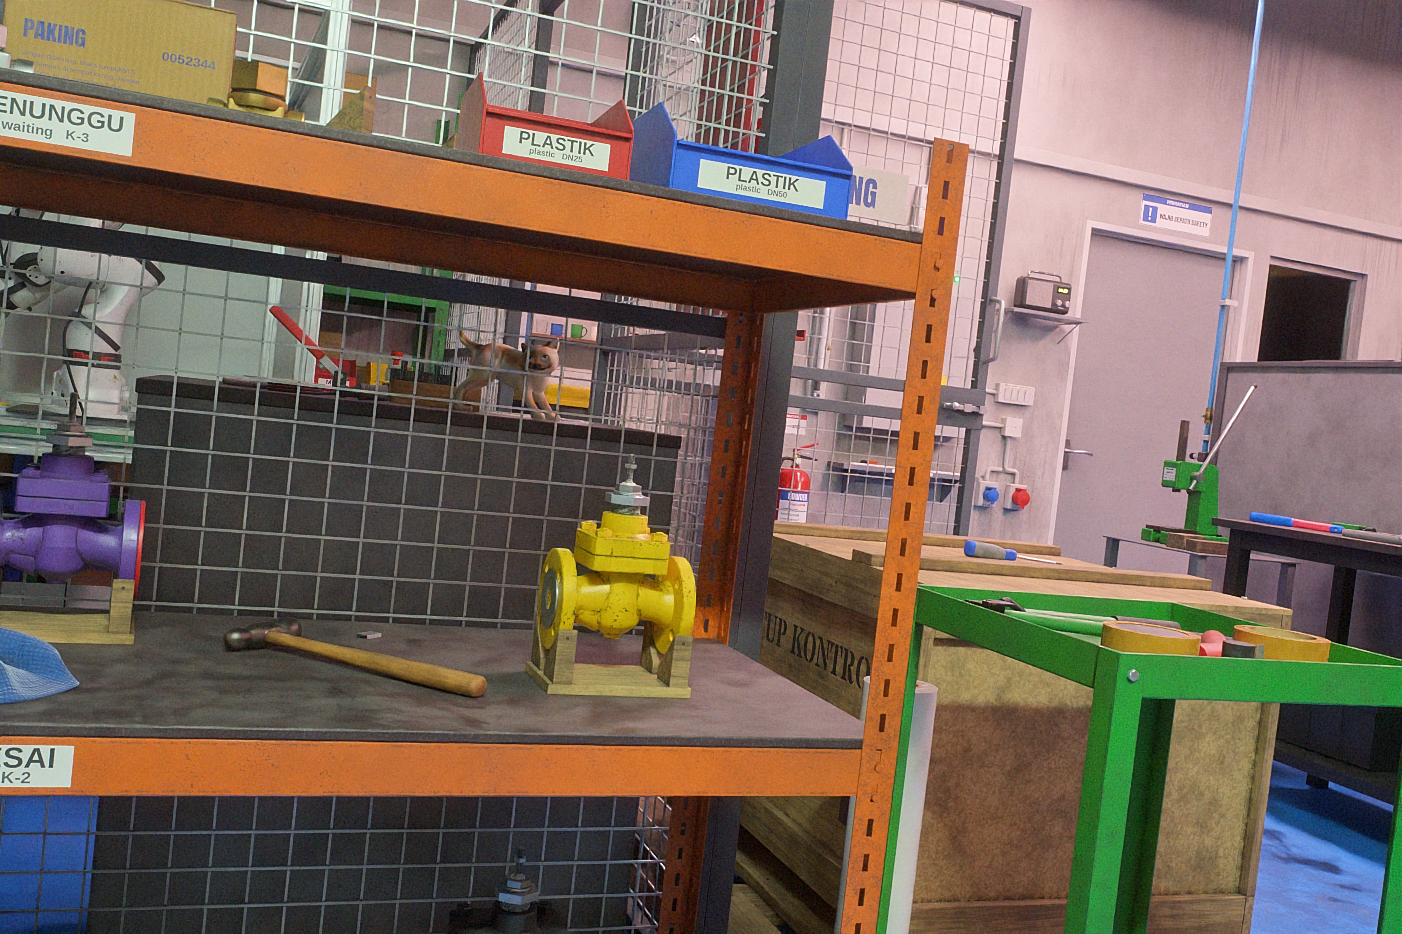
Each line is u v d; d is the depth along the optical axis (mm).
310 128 1129
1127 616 1760
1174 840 2120
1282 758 3787
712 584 1883
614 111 1355
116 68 1347
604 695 1432
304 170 1130
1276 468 4623
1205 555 4233
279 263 1657
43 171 1536
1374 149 6543
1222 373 4908
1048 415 5972
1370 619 4190
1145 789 1796
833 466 5534
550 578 1459
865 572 2085
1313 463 4469
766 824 2351
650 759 1285
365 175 1148
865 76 5521
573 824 1921
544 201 1206
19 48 1315
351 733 1180
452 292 1737
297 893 1787
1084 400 6130
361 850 1814
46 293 3331
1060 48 5851
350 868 1810
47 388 3900
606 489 1901
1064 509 6135
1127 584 2258
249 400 1718
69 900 2285
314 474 1754
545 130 1250
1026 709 1998
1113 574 2245
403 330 4921
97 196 1559
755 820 2398
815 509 5588
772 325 1901
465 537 1833
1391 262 6638
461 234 1701
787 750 1337
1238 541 4024
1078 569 2226
